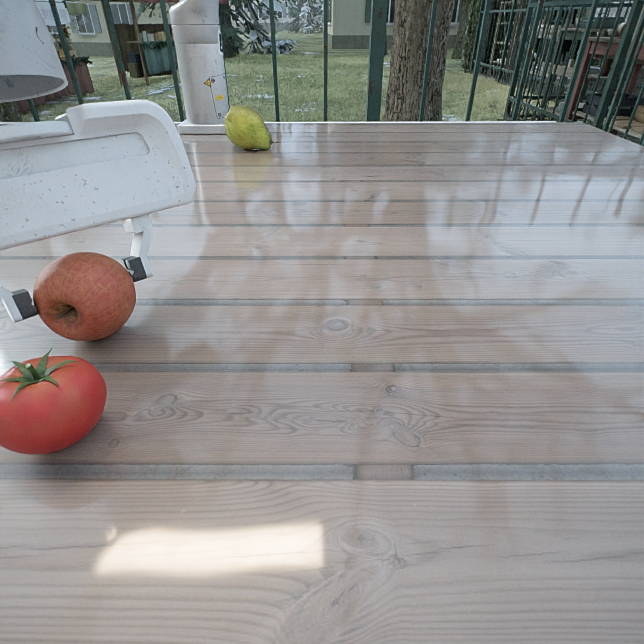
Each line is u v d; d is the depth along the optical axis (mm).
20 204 265
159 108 303
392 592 182
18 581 186
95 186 291
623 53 3150
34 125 253
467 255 442
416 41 4015
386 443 246
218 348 318
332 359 307
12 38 236
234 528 205
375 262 430
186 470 232
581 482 225
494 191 605
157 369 299
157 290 386
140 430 255
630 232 488
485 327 339
